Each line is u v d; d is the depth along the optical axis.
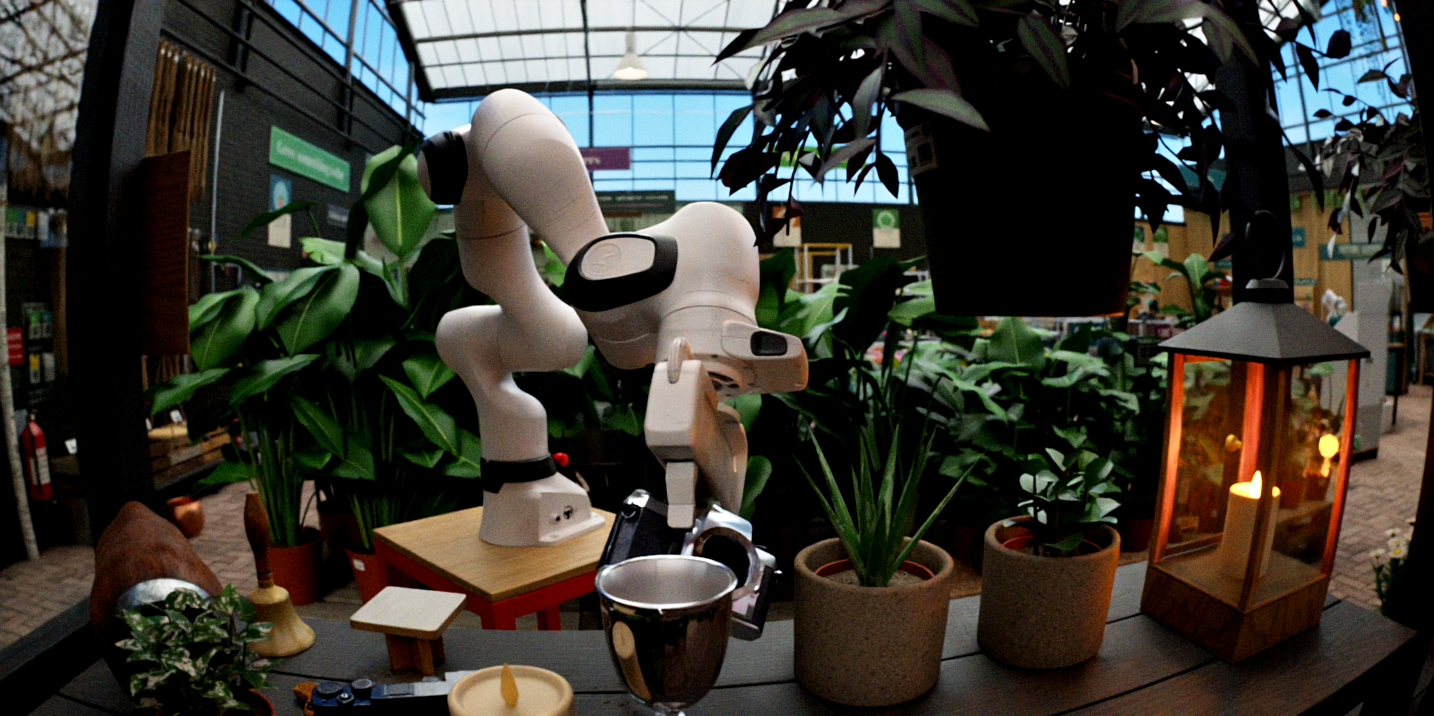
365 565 2.107
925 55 0.298
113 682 0.451
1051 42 0.279
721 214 0.677
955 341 2.515
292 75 6.253
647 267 0.644
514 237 1.068
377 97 9.483
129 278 0.618
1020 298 0.412
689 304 0.627
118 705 0.418
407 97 11.028
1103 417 2.822
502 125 0.802
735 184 0.559
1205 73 0.400
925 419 2.234
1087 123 0.379
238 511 4.045
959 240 0.437
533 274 1.118
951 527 2.588
